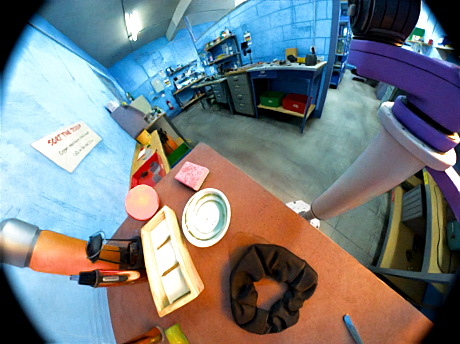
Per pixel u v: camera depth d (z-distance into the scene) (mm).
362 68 71
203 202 188
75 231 139
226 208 159
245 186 191
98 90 724
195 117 3002
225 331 73
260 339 59
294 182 1022
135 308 98
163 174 485
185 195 223
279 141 1402
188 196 219
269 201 162
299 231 124
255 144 1513
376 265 319
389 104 84
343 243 573
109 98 974
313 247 106
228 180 210
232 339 65
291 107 1293
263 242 132
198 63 3483
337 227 658
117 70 1856
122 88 2255
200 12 1735
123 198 445
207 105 2950
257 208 162
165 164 610
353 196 203
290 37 861
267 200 164
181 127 2923
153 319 87
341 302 55
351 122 1164
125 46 1397
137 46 1778
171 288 109
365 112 1163
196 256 144
